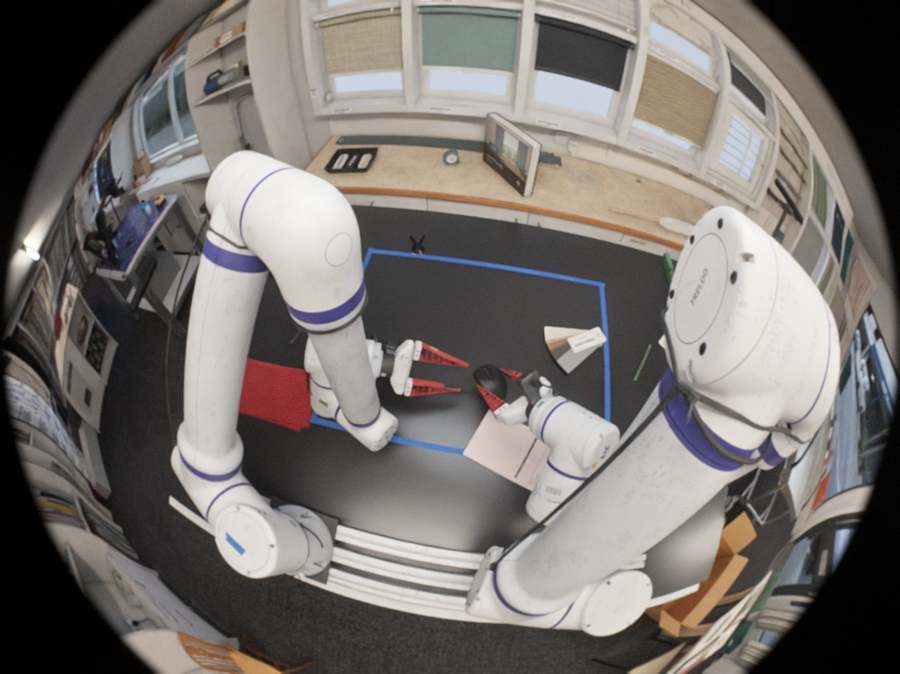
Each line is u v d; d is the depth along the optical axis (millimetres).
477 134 1518
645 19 579
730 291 139
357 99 1360
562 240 1274
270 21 765
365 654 1074
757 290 121
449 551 745
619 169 1490
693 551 709
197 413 475
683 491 201
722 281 150
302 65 1195
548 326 1094
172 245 2158
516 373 870
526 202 1314
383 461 893
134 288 1854
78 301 1283
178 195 1643
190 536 1281
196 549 1246
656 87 958
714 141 1005
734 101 703
